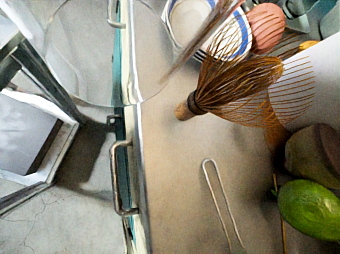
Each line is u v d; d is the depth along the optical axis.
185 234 0.160
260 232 0.192
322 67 0.177
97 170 0.903
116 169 0.248
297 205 0.158
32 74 0.272
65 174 0.840
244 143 0.209
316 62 0.184
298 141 0.188
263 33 0.203
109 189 0.904
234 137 0.205
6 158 0.576
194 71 0.203
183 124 0.184
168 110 0.181
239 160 0.201
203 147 0.187
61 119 0.757
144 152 0.163
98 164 0.911
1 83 0.222
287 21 0.311
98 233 0.836
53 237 0.766
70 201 0.822
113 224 0.871
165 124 0.176
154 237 0.149
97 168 0.905
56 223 0.780
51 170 0.709
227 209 0.182
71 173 0.852
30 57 0.258
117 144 0.255
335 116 0.181
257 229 0.192
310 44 0.281
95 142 0.929
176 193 0.166
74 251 0.783
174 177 0.168
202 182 0.178
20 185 0.761
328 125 0.195
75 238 0.795
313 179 0.179
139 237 0.261
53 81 0.354
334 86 0.169
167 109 0.180
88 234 0.819
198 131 0.188
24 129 0.613
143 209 0.166
